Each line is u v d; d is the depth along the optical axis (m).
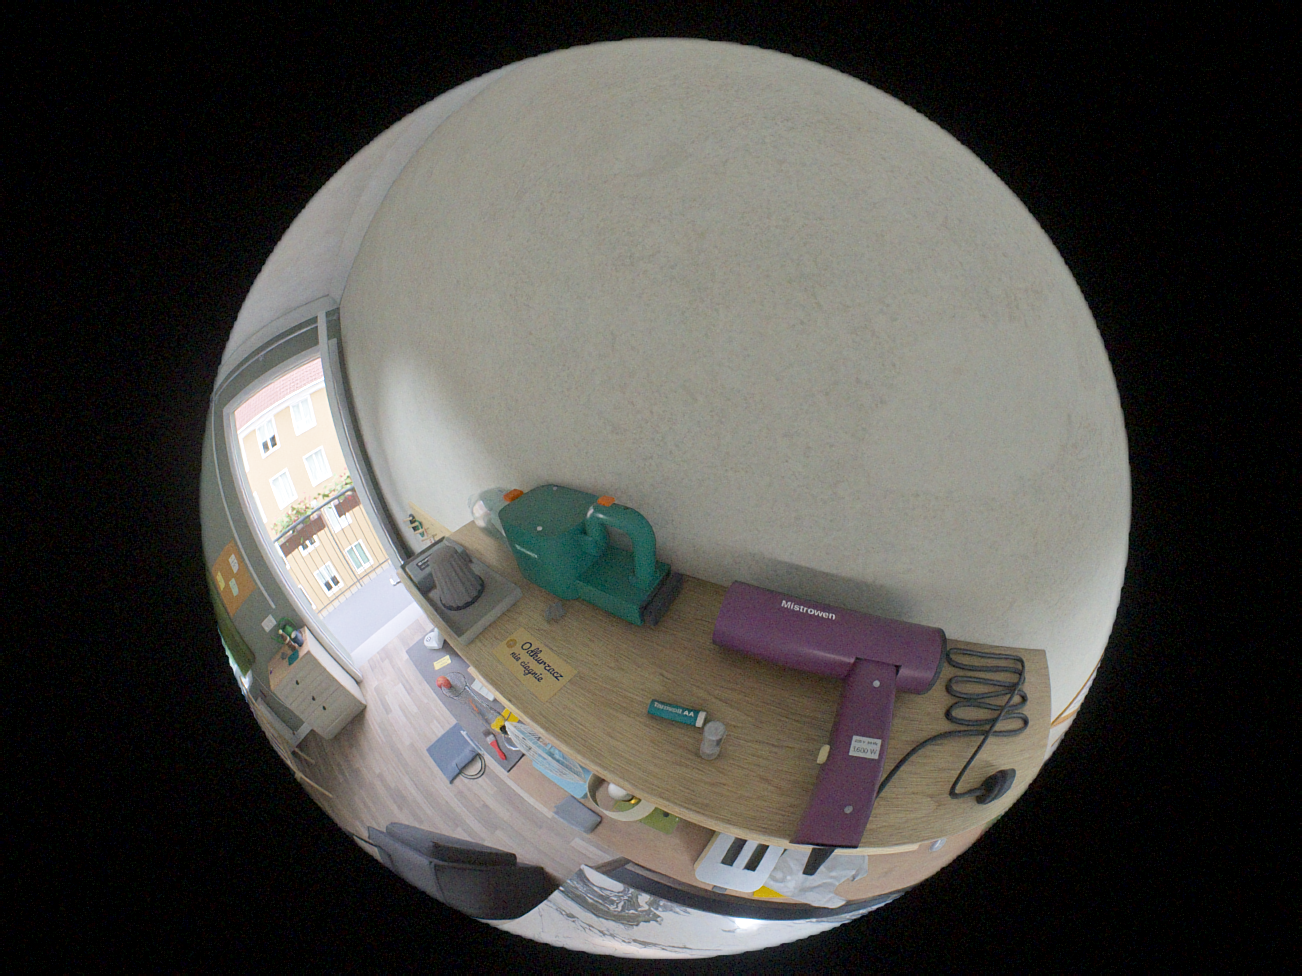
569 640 0.306
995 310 0.106
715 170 0.157
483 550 0.448
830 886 0.227
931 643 0.183
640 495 0.369
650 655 0.289
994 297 0.101
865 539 0.255
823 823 0.097
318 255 0.371
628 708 0.238
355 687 1.261
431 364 0.494
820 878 0.276
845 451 0.232
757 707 0.229
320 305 0.790
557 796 0.623
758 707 0.229
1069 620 0.112
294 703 0.575
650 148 0.159
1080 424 0.077
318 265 0.443
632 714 0.232
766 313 0.211
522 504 0.371
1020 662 0.155
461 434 0.535
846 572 0.280
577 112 0.139
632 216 0.210
